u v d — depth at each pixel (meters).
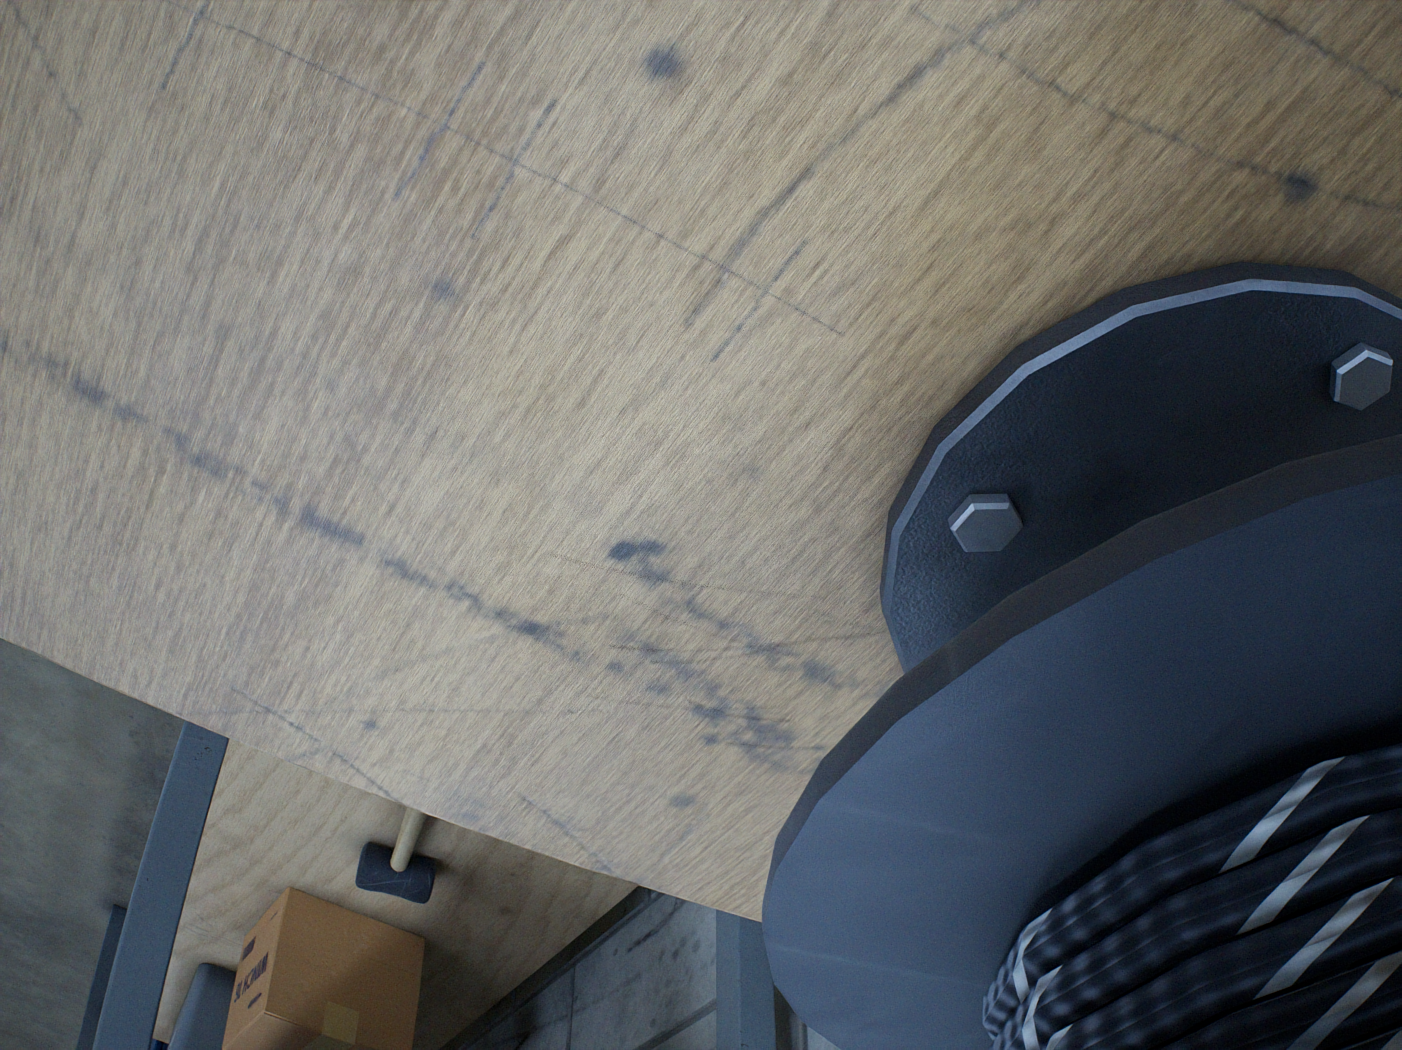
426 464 0.159
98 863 1.973
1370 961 0.087
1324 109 0.122
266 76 0.119
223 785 1.355
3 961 2.355
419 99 0.123
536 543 0.170
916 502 0.157
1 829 1.913
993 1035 0.127
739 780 0.210
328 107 0.123
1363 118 0.123
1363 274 0.138
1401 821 0.088
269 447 0.157
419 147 0.127
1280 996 0.086
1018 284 0.141
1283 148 0.126
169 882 0.868
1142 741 0.102
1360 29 0.115
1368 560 0.088
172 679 0.191
